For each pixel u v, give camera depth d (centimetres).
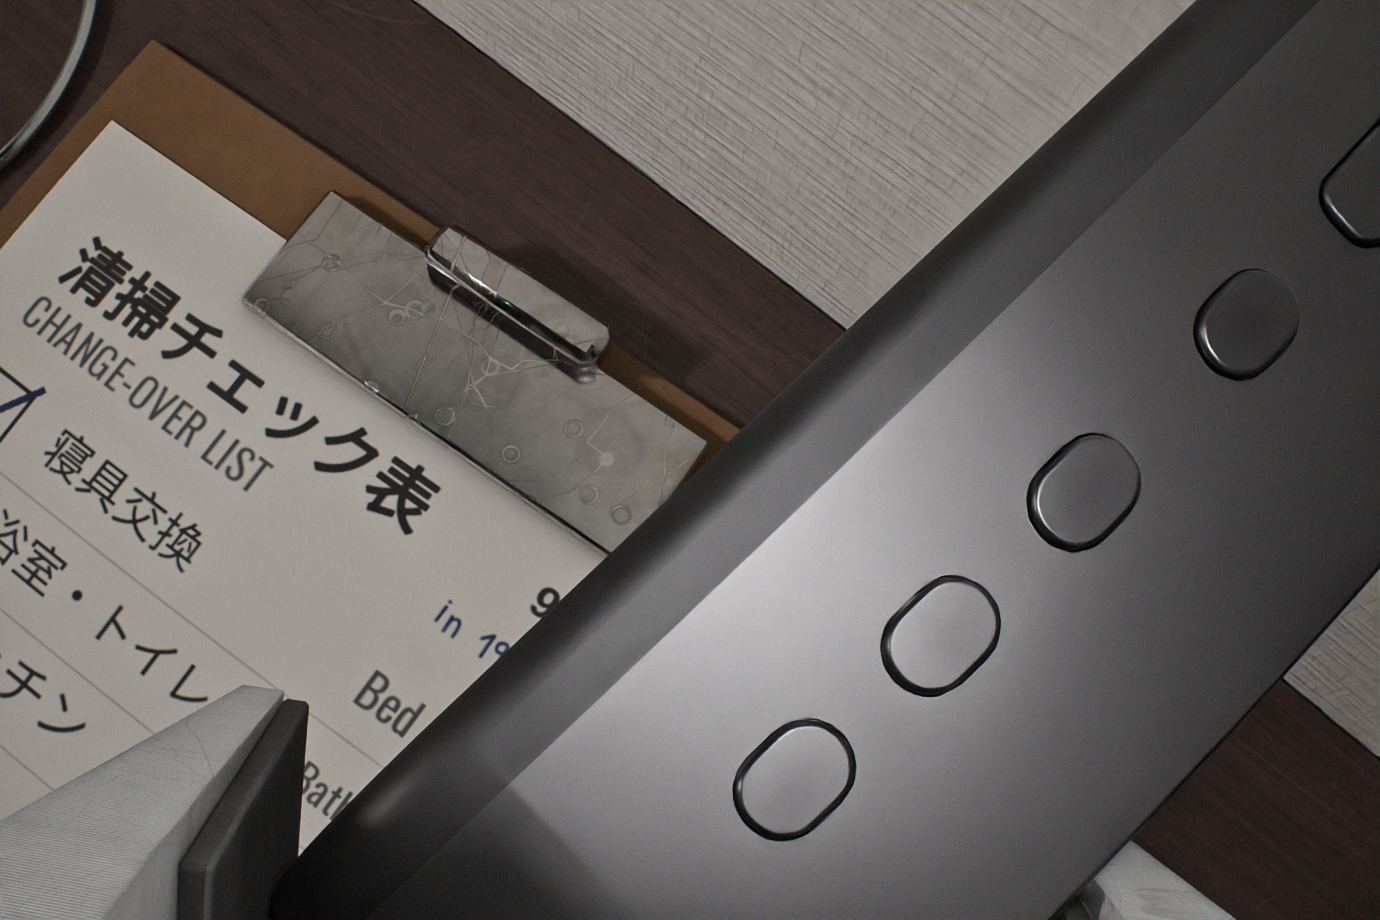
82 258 36.7
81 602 34.5
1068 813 10.3
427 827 10.2
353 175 37.6
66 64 38.0
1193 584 10.6
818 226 34.7
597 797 10.2
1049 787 10.4
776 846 10.2
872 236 33.4
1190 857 34.4
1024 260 10.8
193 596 34.6
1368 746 35.5
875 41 27.7
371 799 10.3
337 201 36.9
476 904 10.2
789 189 34.3
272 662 34.3
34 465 35.2
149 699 34.0
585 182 38.1
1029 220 10.8
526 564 35.2
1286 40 11.1
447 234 35.9
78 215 37.0
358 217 36.8
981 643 10.4
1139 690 10.5
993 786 10.3
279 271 36.3
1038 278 10.8
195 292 36.6
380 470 35.6
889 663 10.3
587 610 10.4
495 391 35.8
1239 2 11.1
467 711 10.3
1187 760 10.4
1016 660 10.5
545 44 36.8
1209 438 10.7
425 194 37.9
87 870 8.4
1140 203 10.9
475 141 38.3
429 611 34.8
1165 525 10.6
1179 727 10.5
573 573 35.2
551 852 10.2
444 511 35.4
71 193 37.1
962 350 10.7
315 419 35.9
